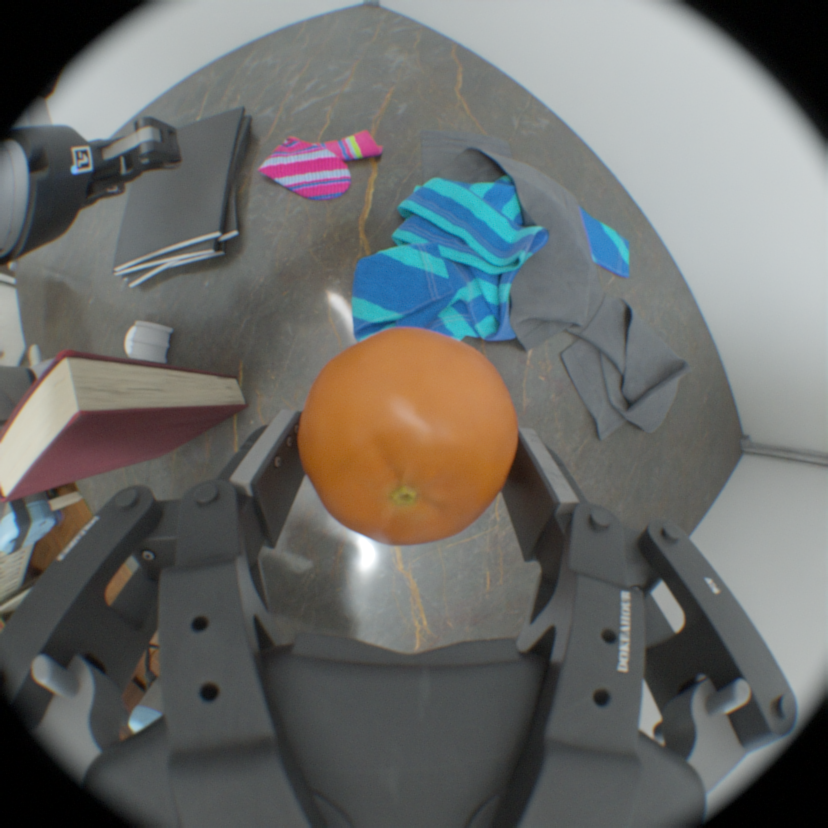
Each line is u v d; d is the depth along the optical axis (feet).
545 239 0.899
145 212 0.801
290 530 1.065
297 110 0.943
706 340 1.225
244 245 0.980
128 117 0.768
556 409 1.140
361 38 0.918
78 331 0.898
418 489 0.224
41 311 0.840
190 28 0.472
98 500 0.959
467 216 0.923
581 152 1.091
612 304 1.121
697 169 0.702
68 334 0.888
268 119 0.932
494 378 0.241
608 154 1.039
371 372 0.215
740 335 1.035
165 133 0.330
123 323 0.935
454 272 0.968
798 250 0.483
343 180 0.988
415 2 0.770
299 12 0.762
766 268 0.693
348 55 0.928
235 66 0.852
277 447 0.235
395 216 1.033
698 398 1.233
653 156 0.843
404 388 0.205
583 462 1.168
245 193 0.960
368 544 1.098
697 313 1.209
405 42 0.947
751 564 0.831
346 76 0.946
